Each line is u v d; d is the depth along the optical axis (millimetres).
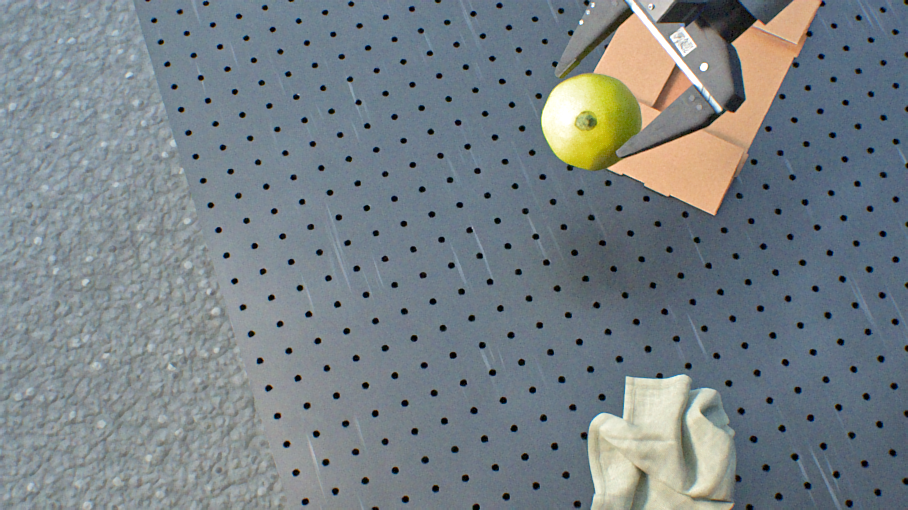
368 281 1220
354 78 1297
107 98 2112
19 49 2152
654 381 1175
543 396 1175
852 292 1200
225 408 1920
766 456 1148
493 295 1211
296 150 1271
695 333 1191
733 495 1122
